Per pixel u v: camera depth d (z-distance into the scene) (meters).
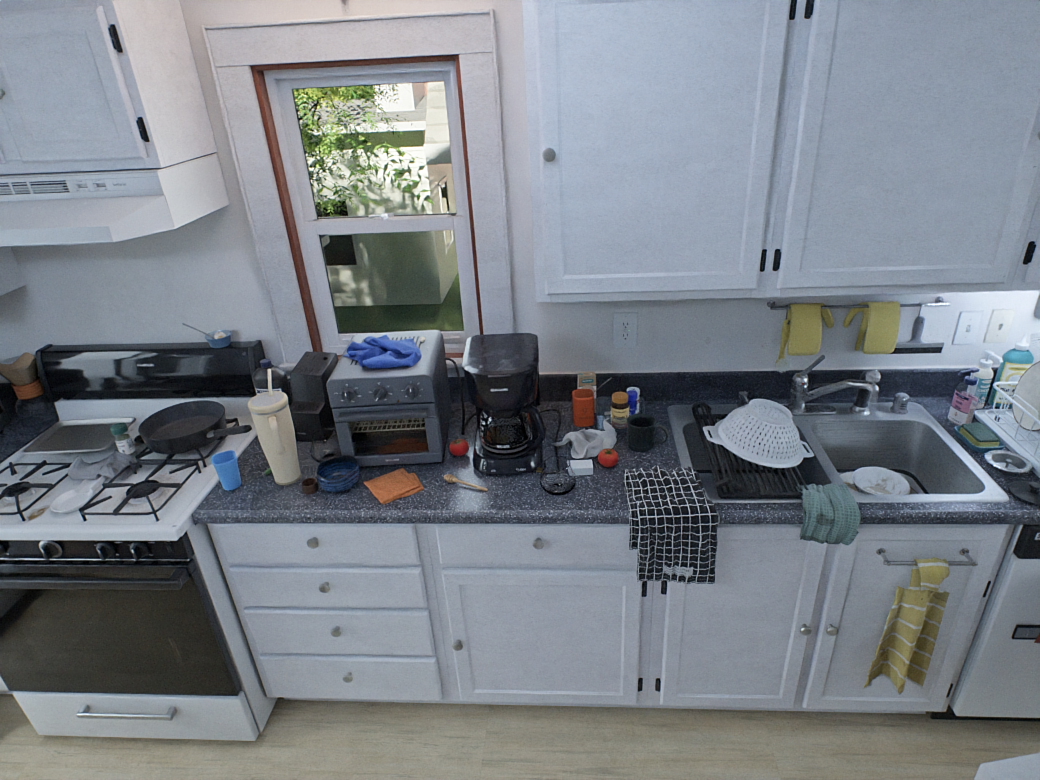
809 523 1.666
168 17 1.726
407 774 2.060
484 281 2.074
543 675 2.048
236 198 2.018
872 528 1.706
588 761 2.070
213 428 2.042
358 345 1.919
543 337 2.172
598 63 1.506
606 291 1.752
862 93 1.502
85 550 1.799
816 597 1.832
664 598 1.888
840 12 1.432
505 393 1.756
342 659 2.065
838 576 1.787
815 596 1.825
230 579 1.957
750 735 2.122
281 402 1.784
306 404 2.081
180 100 1.773
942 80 1.481
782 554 1.770
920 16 1.427
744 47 1.474
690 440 2.119
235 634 2.020
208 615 1.883
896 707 2.012
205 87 1.875
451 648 2.037
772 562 1.785
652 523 1.672
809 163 1.574
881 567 1.770
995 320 2.047
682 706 2.219
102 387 2.234
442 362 2.034
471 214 1.996
